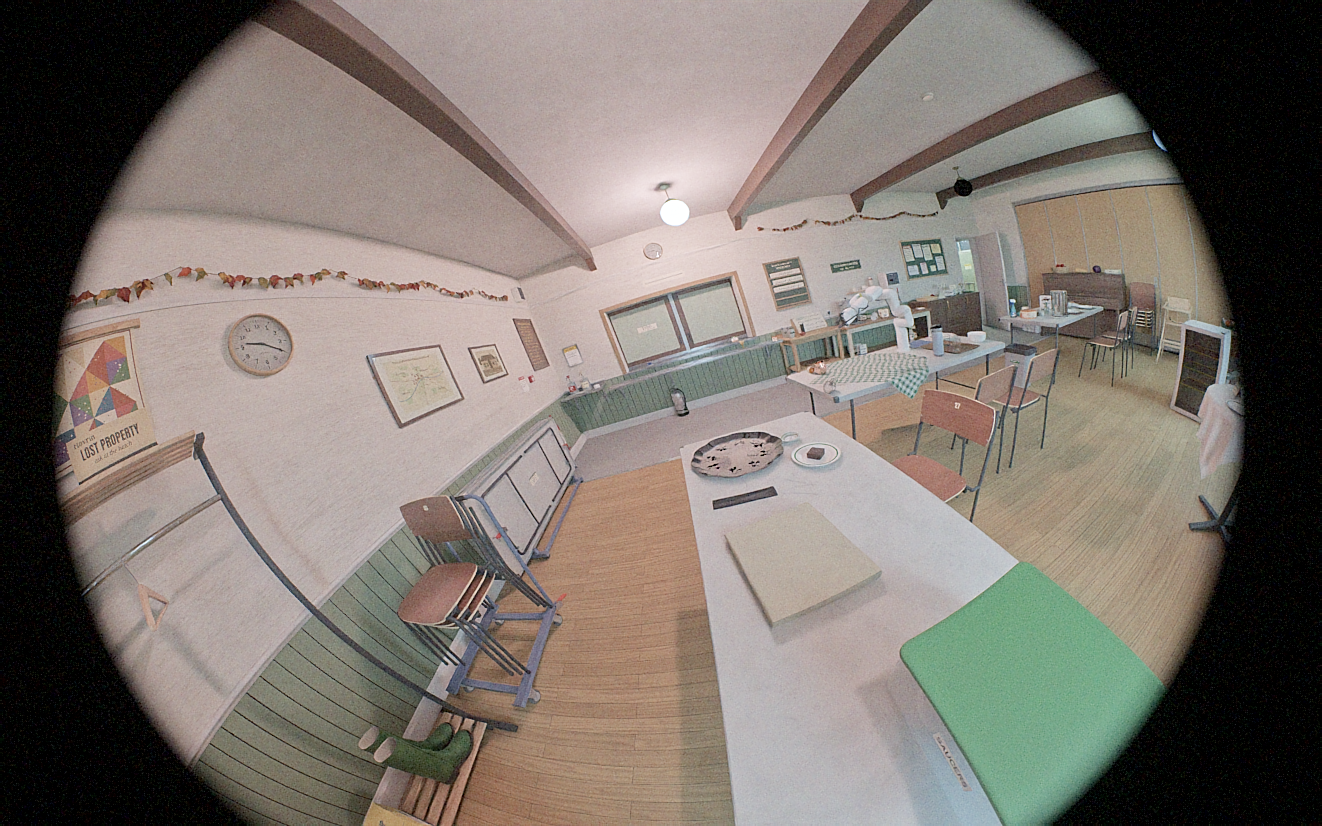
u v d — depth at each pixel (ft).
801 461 3.483
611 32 1.685
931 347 5.739
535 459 8.733
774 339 12.473
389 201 3.690
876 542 1.973
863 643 1.270
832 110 3.872
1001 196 6.771
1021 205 5.928
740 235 11.705
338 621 2.287
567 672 3.549
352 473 3.563
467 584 3.247
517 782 1.700
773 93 3.430
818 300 12.628
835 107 3.728
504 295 10.729
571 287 12.861
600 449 13.410
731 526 2.901
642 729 2.451
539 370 12.579
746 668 1.439
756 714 1.109
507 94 2.463
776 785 0.649
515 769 1.898
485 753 2.103
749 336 13.885
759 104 3.855
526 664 3.782
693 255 12.181
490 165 3.662
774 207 11.043
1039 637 0.410
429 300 6.461
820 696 1.072
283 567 1.908
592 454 13.100
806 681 1.201
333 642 2.033
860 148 5.730
